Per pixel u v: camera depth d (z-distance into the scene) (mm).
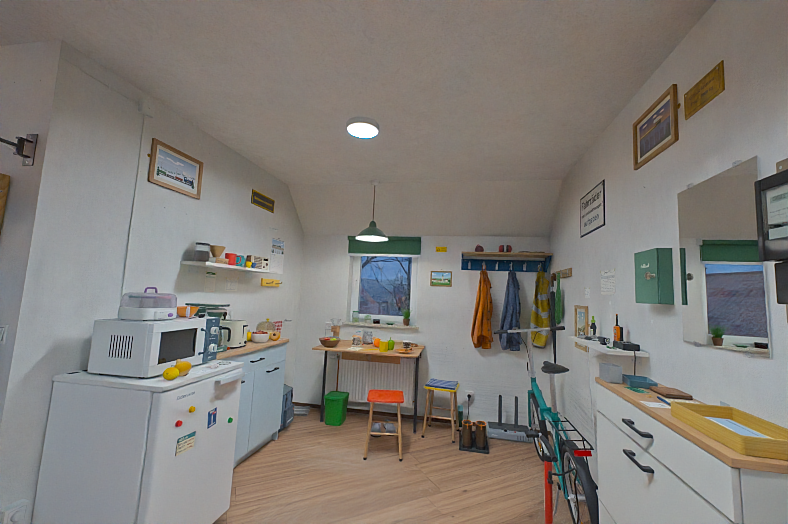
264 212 3174
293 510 1986
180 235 2244
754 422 959
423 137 2366
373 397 2723
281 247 3475
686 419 990
